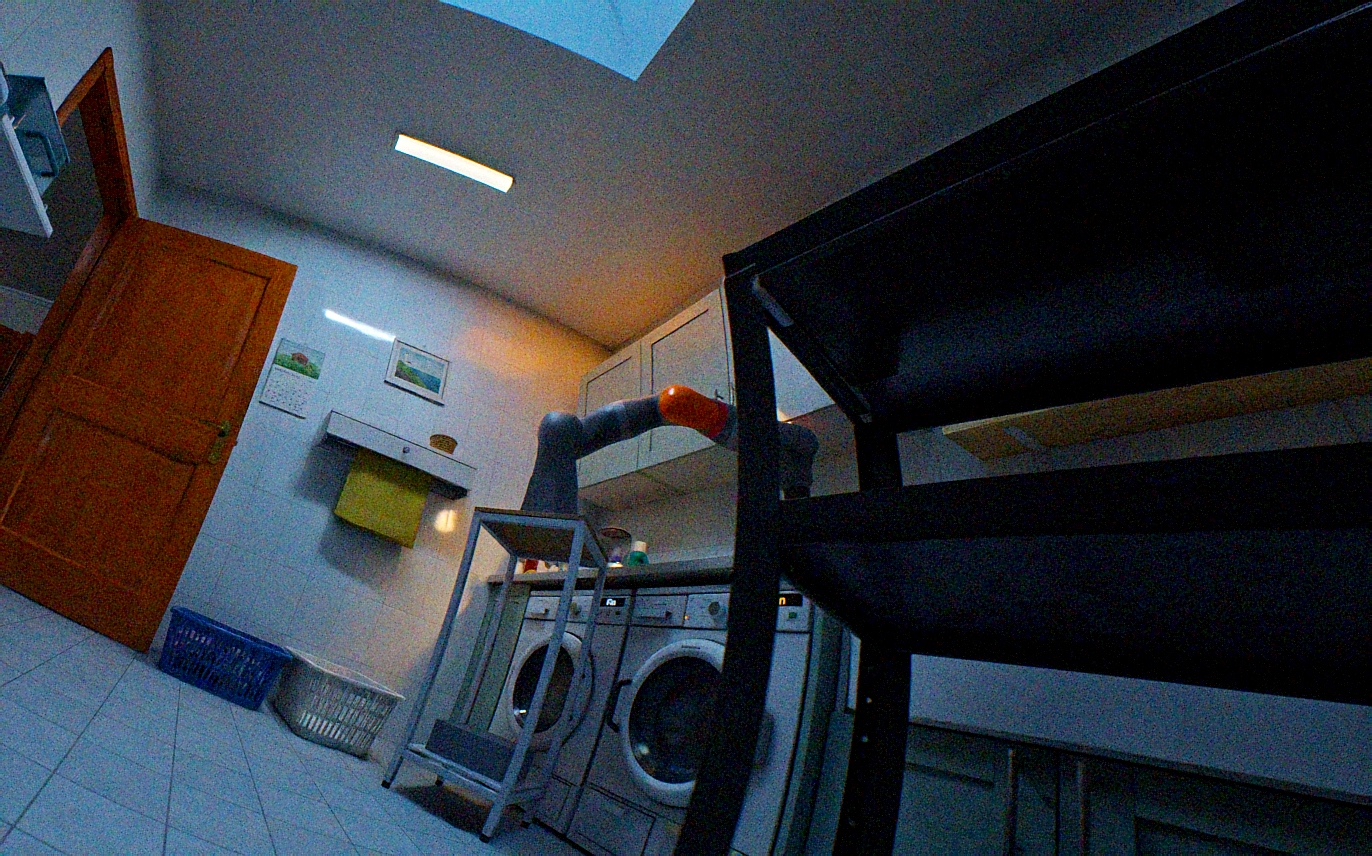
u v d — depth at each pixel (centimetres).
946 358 22.0
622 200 154.6
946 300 19.3
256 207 286.2
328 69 182.2
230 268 250.0
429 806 107.8
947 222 16.0
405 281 259.5
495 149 174.0
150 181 279.6
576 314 226.3
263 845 66.2
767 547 29.8
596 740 103.5
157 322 244.5
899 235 19.8
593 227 175.4
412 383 240.4
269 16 170.4
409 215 236.1
